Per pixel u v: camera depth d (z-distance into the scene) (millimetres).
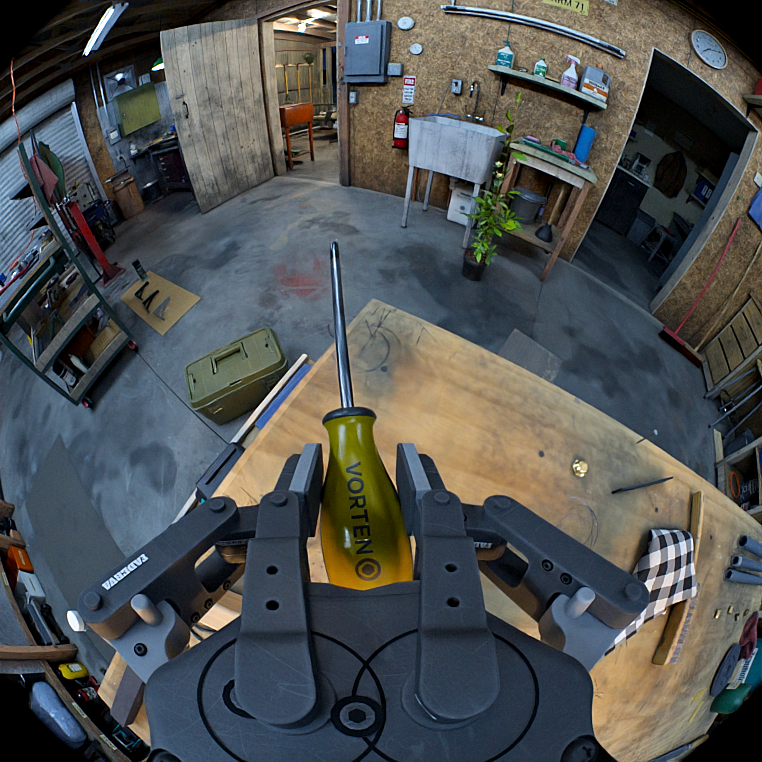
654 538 191
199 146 1673
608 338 1495
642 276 2081
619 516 232
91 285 812
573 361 1368
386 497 105
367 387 316
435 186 2077
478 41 884
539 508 246
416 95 1455
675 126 1143
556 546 55
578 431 293
